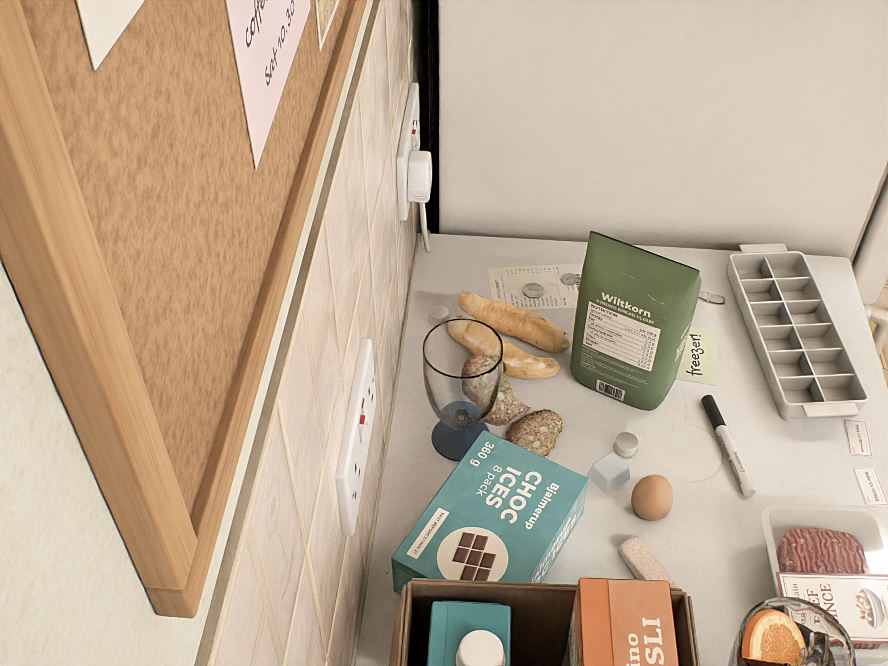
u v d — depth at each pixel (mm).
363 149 798
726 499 1031
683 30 1098
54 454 280
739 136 1193
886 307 2521
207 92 368
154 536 330
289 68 496
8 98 210
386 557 982
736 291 1229
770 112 1165
